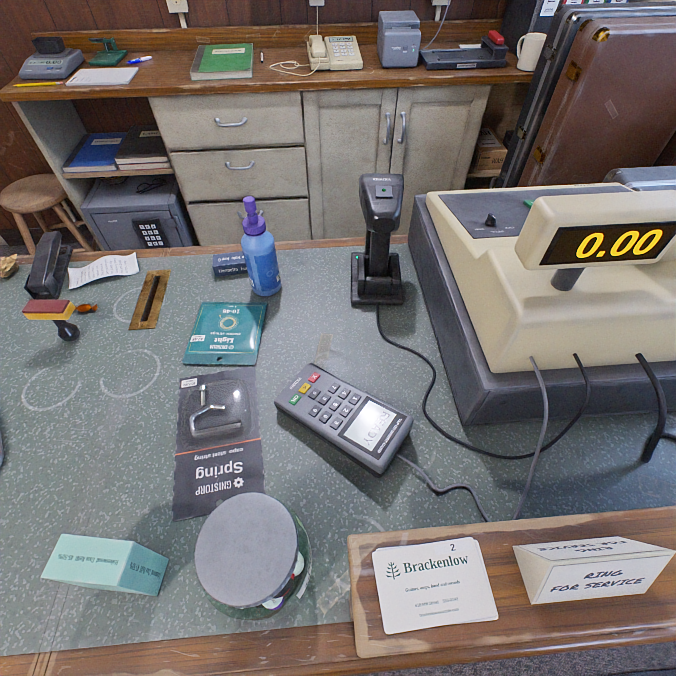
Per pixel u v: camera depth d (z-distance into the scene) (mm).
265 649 380
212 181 1628
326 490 472
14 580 415
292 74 1390
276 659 375
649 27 1020
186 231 1822
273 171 1615
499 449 503
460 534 325
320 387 527
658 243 340
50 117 1537
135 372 580
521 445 506
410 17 1369
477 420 502
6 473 487
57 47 1388
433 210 618
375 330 627
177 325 636
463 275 510
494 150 1701
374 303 652
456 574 306
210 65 1380
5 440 514
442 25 1565
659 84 1117
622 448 503
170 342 614
